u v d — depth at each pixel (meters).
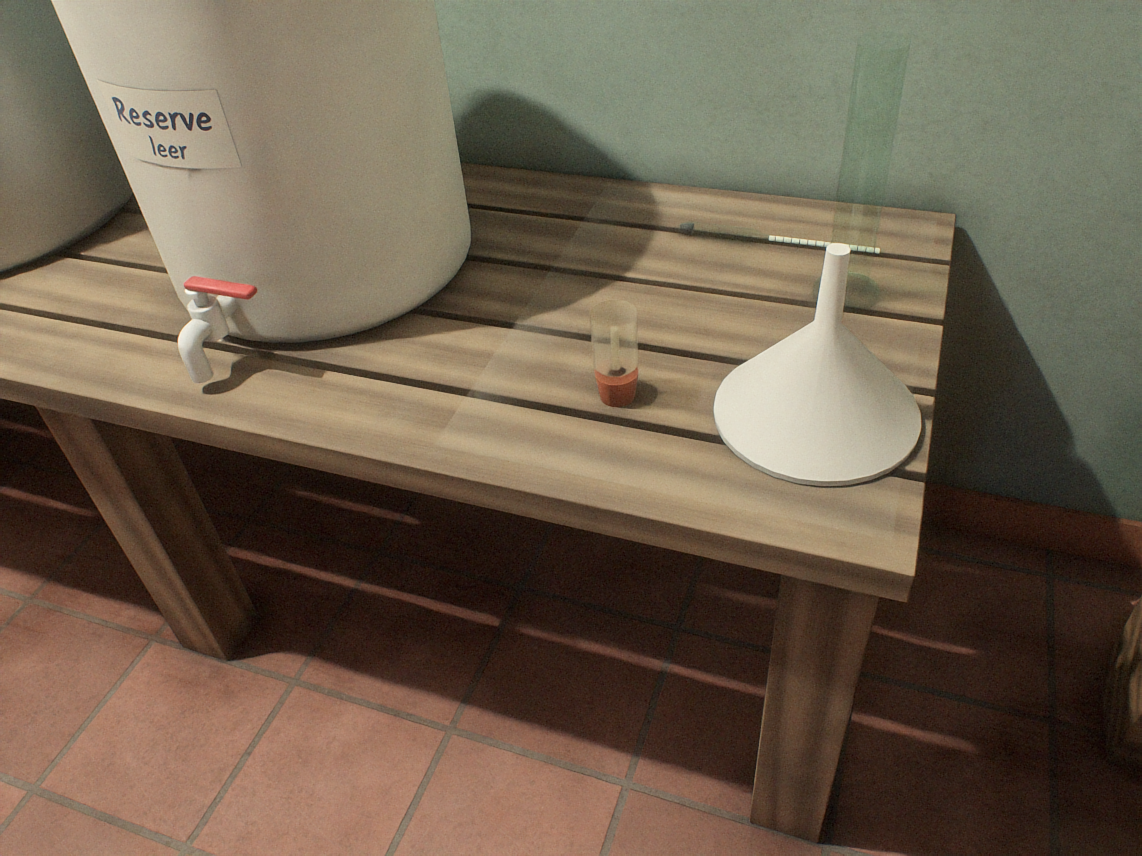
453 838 1.092
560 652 1.273
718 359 0.907
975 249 1.095
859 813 1.080
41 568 1.458
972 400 1.234
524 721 1.199
